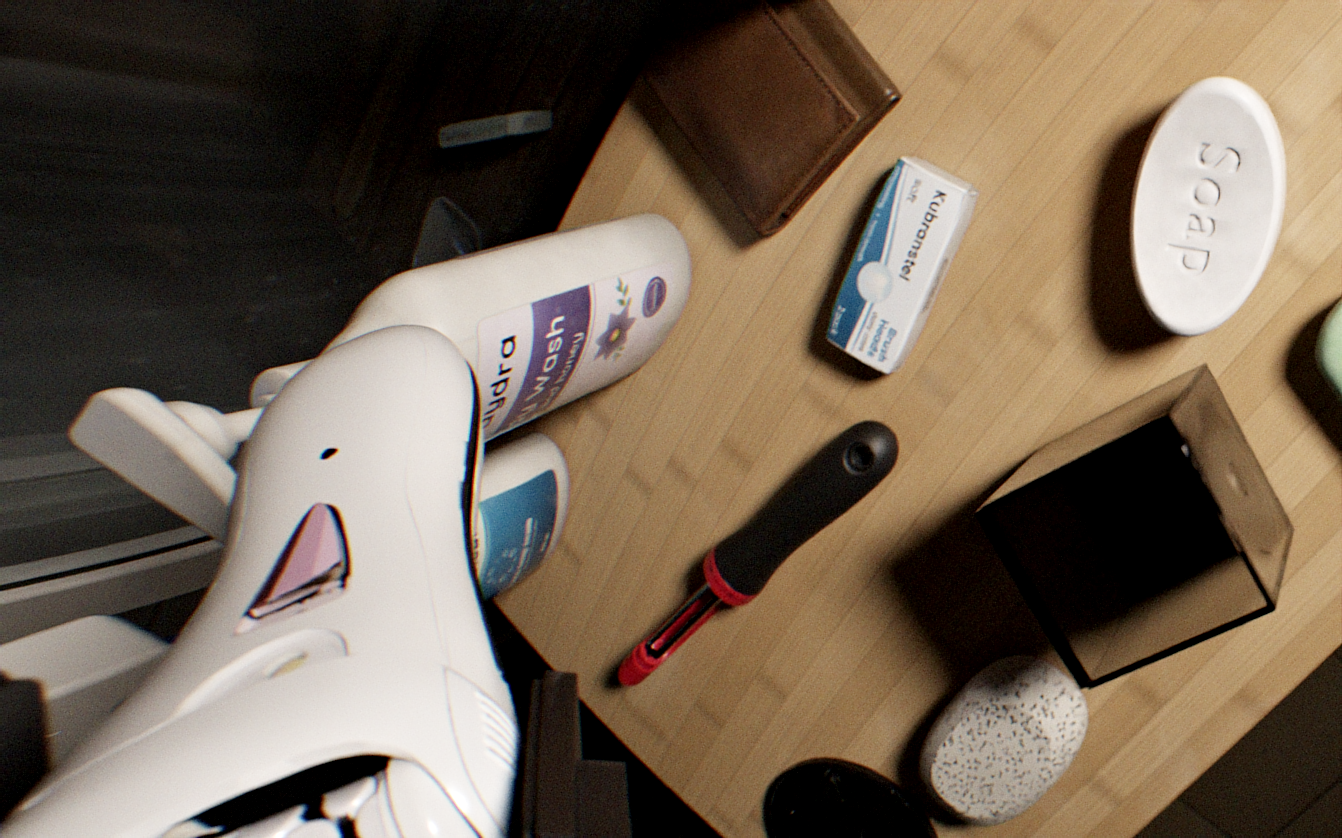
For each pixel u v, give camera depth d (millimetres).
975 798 470
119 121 991
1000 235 424
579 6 685
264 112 1094
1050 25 398
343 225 755
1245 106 371
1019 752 460
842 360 444
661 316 420
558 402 381
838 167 419
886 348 422
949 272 429
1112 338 433
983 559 465
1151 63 400
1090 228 420
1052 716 457
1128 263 423
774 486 464
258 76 1057
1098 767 492
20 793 90
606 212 431
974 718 457
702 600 472
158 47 969
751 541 444
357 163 718
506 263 316
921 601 474
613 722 516
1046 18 397
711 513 471
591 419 463
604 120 729
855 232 427
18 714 89
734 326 443
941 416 448
